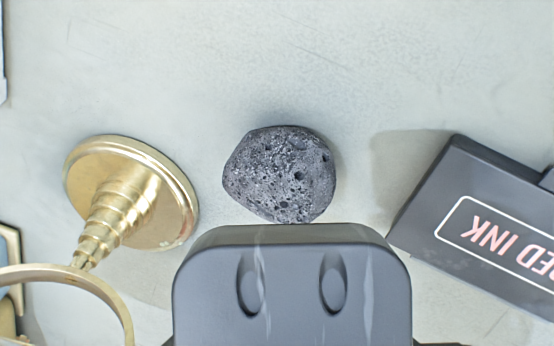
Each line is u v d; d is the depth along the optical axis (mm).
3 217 505
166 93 392
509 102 335
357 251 146
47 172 461
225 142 401
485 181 347
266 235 156
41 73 410
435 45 328
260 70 365
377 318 148
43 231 501
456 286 418
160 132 411
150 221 443
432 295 428
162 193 424
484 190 350
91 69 397
